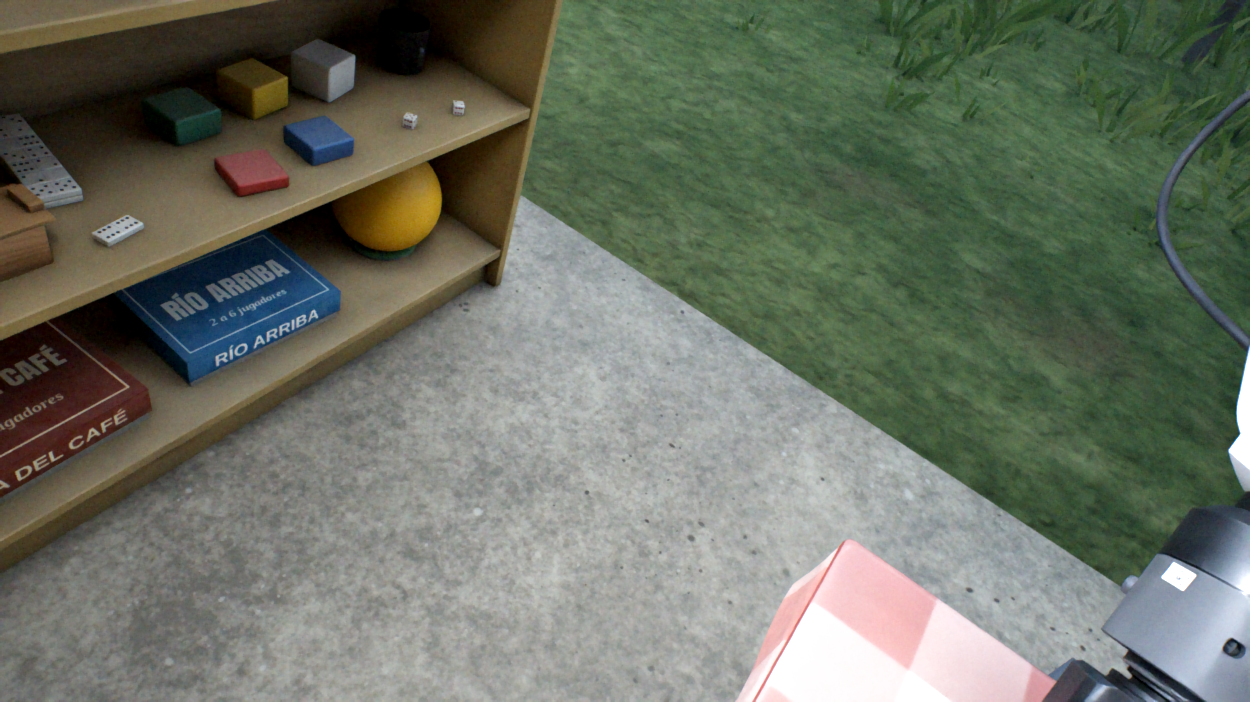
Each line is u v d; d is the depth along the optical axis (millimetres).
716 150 2484
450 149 1306
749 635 1291
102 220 970
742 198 2321
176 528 1163
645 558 1340
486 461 1392
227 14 1217
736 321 1858
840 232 2335
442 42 1482
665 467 1491
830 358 1855
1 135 999
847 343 1965
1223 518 326
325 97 1270
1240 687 296
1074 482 1826
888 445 1699
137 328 1234
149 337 1221
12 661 990
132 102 1145
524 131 1473
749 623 1307
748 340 1821
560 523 1344
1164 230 425
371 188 1404
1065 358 2183
